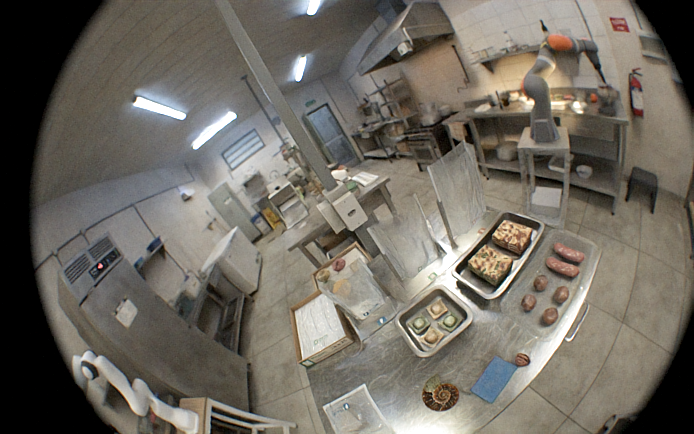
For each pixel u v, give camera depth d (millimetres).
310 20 1651
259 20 1138
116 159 924
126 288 574
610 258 635
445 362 349
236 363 1208
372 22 2450
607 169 870
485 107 1735
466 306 410
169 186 2497
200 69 1230
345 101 5114
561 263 332
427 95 2928
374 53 1975
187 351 815
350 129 5427
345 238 2194
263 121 4399
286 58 2434
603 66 462
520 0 690
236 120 3746
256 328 1960
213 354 1048
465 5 1210
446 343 360
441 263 604
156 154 1855
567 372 413
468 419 206
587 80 728
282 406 979
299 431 754
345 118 5271
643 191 536
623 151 508
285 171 5030
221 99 2279
